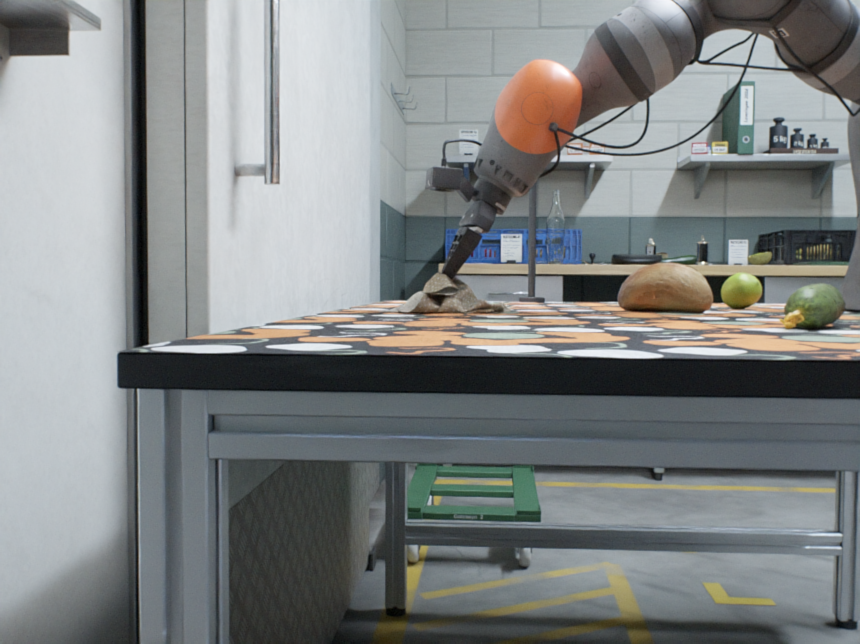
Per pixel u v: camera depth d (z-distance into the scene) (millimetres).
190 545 591
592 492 3309
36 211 864
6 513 816
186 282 1080
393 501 2071
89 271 977
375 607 2131
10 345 820
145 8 1075
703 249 3559
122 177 1060
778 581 2334
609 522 2898
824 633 1989
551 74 1295
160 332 1081
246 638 1240
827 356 577
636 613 2101
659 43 1290
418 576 2355
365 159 2294
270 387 572
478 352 591
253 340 693
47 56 815
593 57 1339
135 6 1072
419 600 2179
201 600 592
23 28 812
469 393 566
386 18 3452
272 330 832
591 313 1337
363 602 2163
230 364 573
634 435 581
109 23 1021
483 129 4168
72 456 942
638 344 677
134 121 1072
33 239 859
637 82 1310
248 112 1230
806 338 764
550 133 1303
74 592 949
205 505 589
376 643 1918
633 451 570
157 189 1073
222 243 1120
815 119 4052
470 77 4163
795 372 552
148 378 577
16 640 835
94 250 988
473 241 1323
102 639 1017
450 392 566
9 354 819
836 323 1053
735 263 4007
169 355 576
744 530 2045
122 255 1062
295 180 1515
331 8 1819
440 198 4197
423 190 4201
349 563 2097
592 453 572
